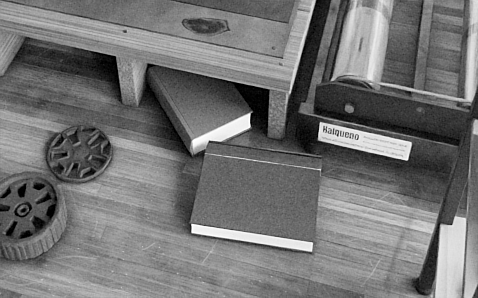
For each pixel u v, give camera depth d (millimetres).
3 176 1570
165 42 1557
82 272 1422
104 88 1731
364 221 1490
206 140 1593
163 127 1653
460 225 1243
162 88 1658
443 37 1831
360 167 1577
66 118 1672
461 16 1880
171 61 1543
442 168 1525
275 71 1500
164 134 1640
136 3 1631
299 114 1541
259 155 1552
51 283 1408
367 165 1580
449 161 1506
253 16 1600
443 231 1236
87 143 1612
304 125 1558
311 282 1404
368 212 1504
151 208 1515
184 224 1489
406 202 1519
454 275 1183
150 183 1555
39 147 1619
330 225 1485
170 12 1611
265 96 1710
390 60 1781
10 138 1636
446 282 1175
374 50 1542
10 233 1462
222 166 1535
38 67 1776
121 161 1593
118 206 1519
